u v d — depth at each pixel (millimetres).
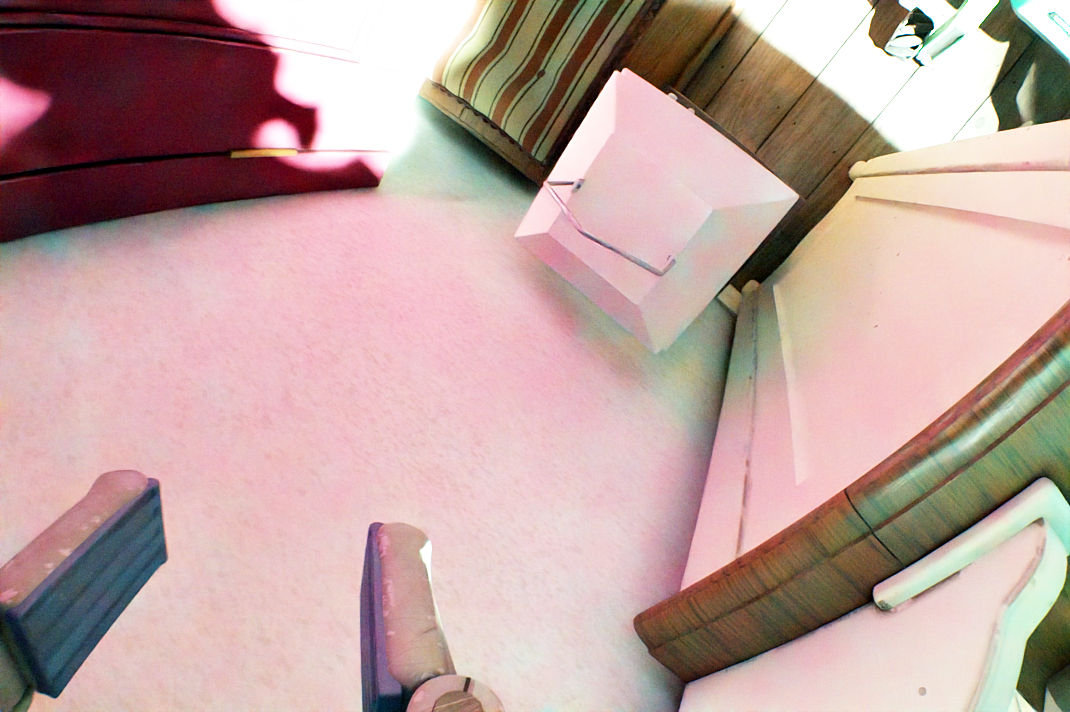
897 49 697
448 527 259
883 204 527
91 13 162
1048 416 118
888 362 279
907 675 125
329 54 315
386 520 240
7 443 144
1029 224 202
